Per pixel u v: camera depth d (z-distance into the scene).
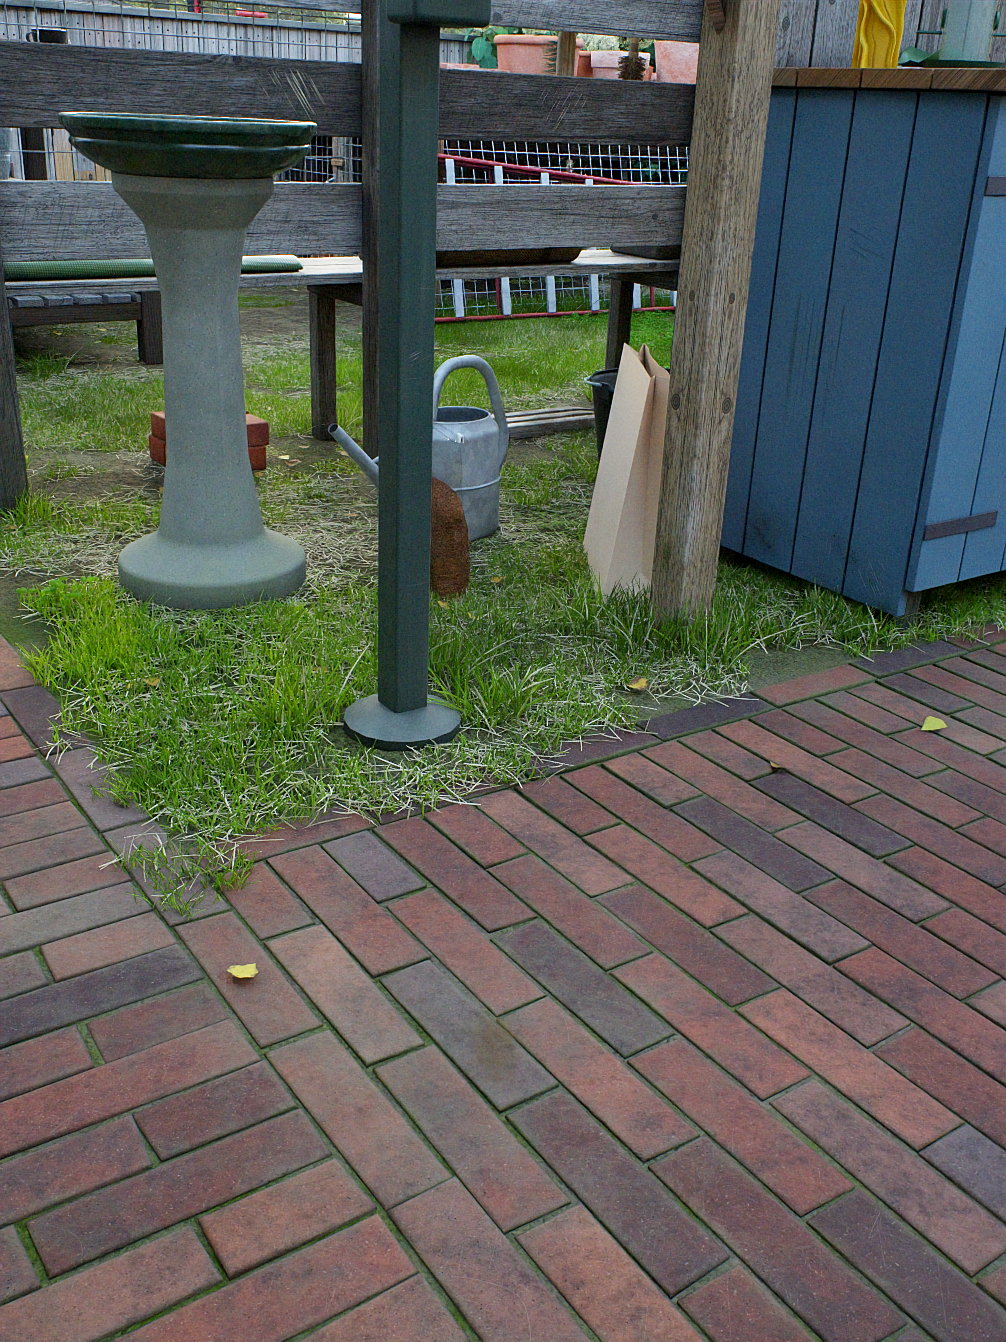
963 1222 0.944
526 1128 1.012
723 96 1.659
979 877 1.382
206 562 2.010
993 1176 0.987
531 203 2.853
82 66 2.245
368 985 1.166
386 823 1.438
